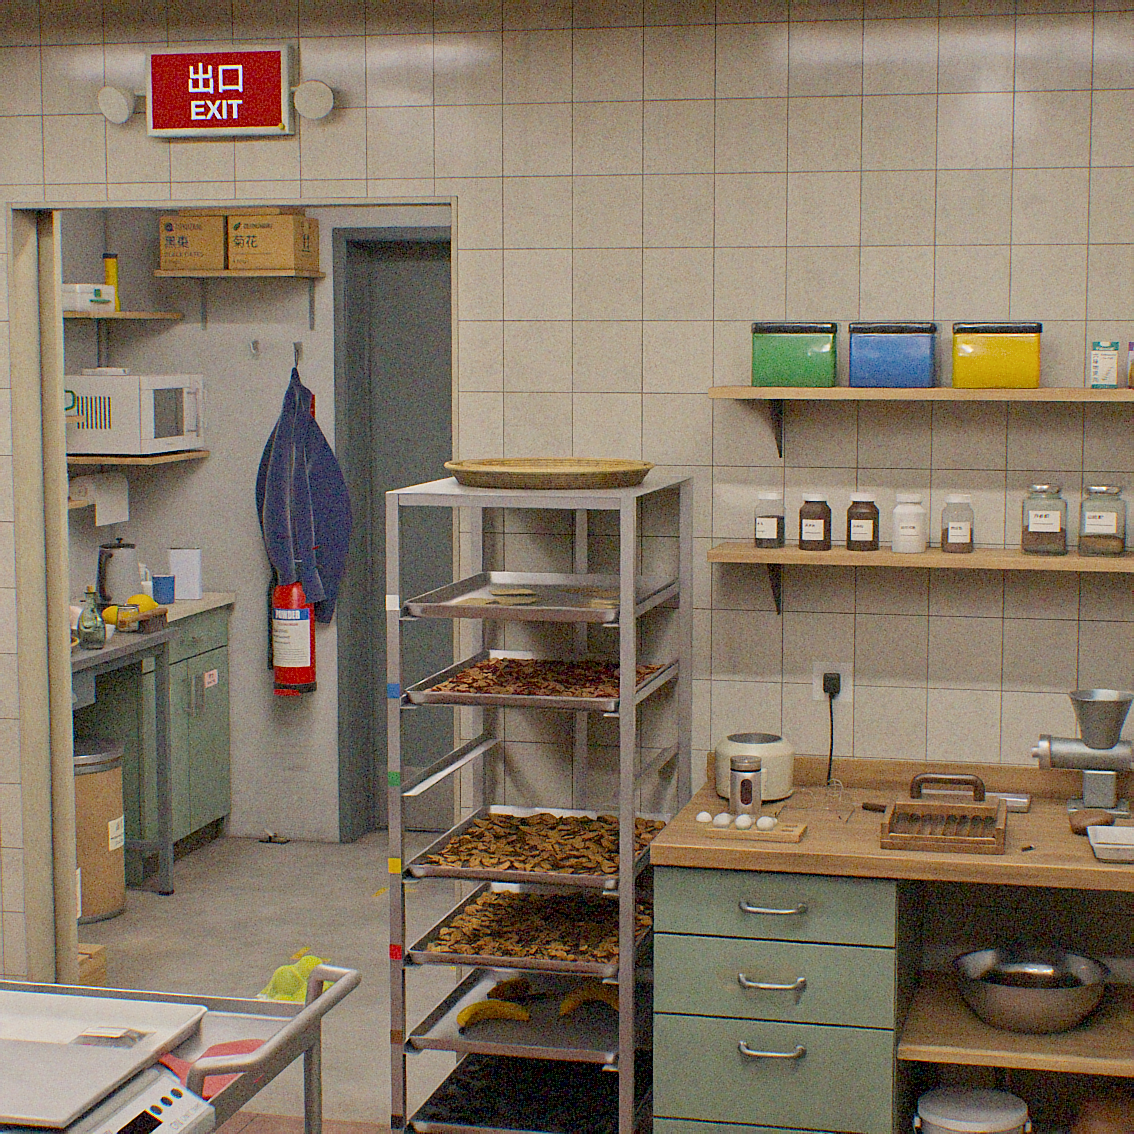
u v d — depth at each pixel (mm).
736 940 4191
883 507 4635
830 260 4608
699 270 4674
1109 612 4548
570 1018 4550
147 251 7846
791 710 4725
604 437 4759
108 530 7964
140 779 7245
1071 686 4582
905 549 4482
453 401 4829
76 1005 3087
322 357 7734
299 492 7689
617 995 4493
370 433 7936
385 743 8057
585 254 4728
